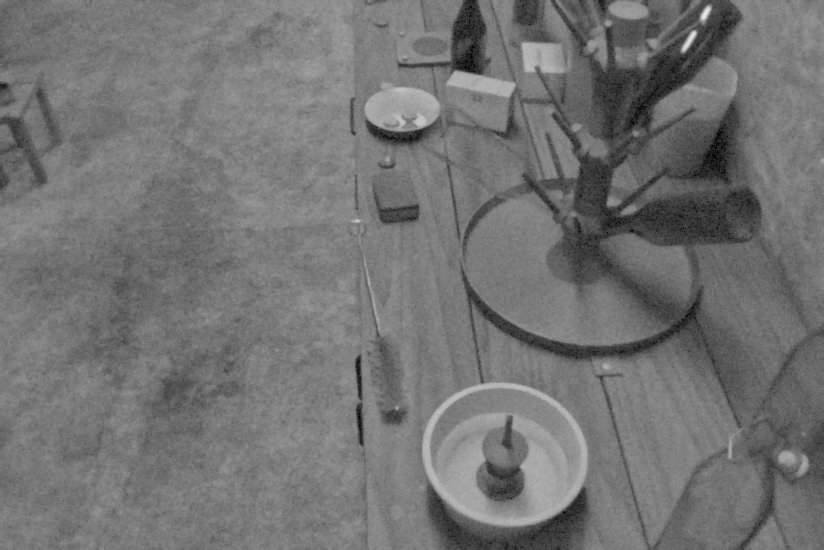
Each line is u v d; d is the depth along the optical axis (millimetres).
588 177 1063
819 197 1089
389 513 926
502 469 892
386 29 1741
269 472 1918
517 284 1175
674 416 1018
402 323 1135
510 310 1139
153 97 3094
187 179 2725
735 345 1101
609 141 1013
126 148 2857
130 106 3051
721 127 1394
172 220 2574
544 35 1719
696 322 1138
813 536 897
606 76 936
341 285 2362
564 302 1148
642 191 1105
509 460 870
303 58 3290
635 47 917
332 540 1793
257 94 3099
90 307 2305
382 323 1135
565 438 926
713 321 1133
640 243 1236
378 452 985
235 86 3143
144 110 3030
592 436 999
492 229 1261
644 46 926
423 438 902
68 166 2785
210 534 1803
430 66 1625
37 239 2515
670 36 930
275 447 1968
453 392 1049
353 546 1783
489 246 1233
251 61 3278
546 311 1137
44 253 2469
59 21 3560
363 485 1892
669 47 872
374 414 1025
